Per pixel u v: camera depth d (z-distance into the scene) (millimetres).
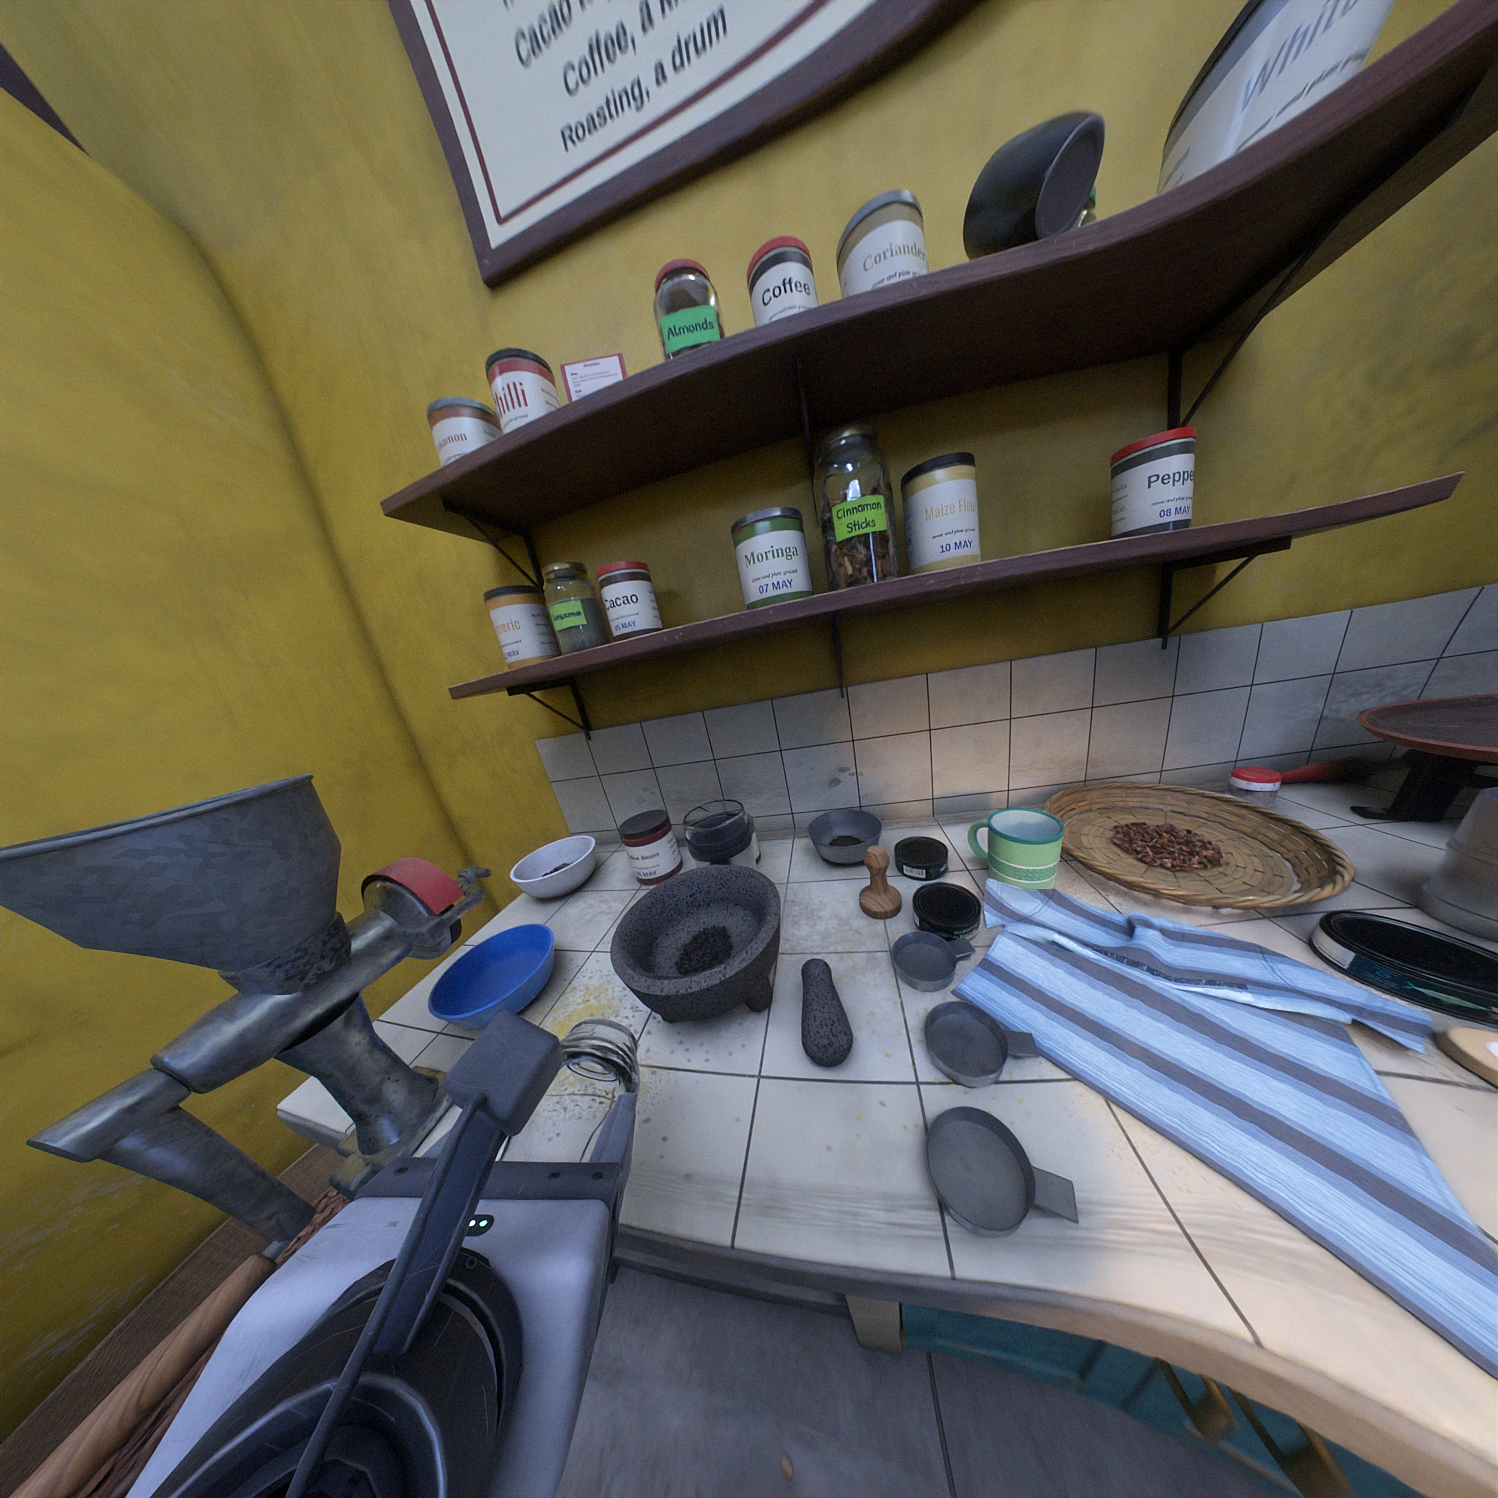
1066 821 590
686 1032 372
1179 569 481
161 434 519
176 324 548
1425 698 481
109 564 466
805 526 588
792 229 448
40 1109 393
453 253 519
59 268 479
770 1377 499
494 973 483
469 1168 81
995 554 552
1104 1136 216
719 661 690
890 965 404
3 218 462
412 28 428
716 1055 342
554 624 581
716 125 407
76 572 444
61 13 518
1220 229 277
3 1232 383
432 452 642
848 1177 233
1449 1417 135
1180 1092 223
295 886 236
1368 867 346
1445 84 244
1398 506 295
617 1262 643
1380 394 396
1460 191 352
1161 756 593
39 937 398
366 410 632
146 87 522
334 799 719
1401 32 335
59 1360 406
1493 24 231
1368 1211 165
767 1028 360
